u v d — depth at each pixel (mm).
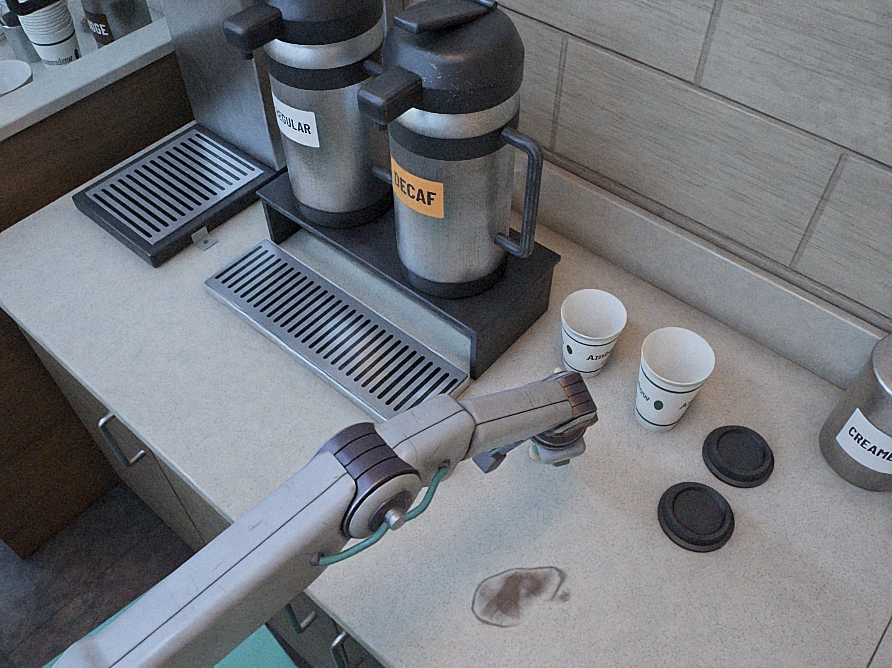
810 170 956
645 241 1189
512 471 1027
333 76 959
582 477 1021
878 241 952
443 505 997
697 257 1138
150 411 1092
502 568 943
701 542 947
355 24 922
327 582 933
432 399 587
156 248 1256
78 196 1340
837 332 1051
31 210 1416
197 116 1449
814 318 1063
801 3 841
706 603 913
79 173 1455
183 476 1039
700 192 1088
